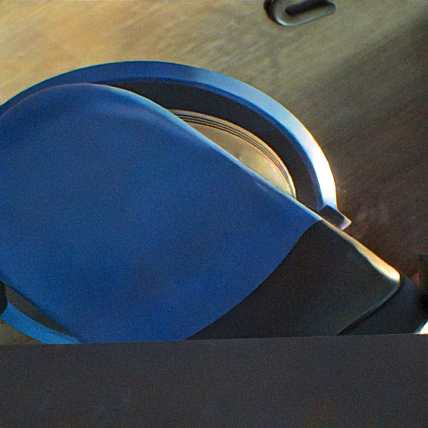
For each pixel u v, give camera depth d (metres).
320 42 0.633
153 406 0.103
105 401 0.105
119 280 0.208
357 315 0.203
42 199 0.201
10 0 0.520
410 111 0.698
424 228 0.758
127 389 0.108
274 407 0.102
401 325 0.205
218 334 0.206
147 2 0.561
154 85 0.273
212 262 0.208
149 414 0.101
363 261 0.201
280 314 0.203
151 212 0.204
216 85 0.276
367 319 0.203
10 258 0.204
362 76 0.663
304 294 0.202
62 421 0.100
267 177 0.256
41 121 0.196
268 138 0.282
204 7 0.581
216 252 0.208
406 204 0.737
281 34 0.616
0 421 0.101
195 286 0.208
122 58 0.571
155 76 0.272
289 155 0.284
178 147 0.201
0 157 0.197
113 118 0.197
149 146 0.200
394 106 0.689
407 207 0.739
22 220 0.201
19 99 0.273
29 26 0.533
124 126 0.198
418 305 0.205
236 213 0.206
